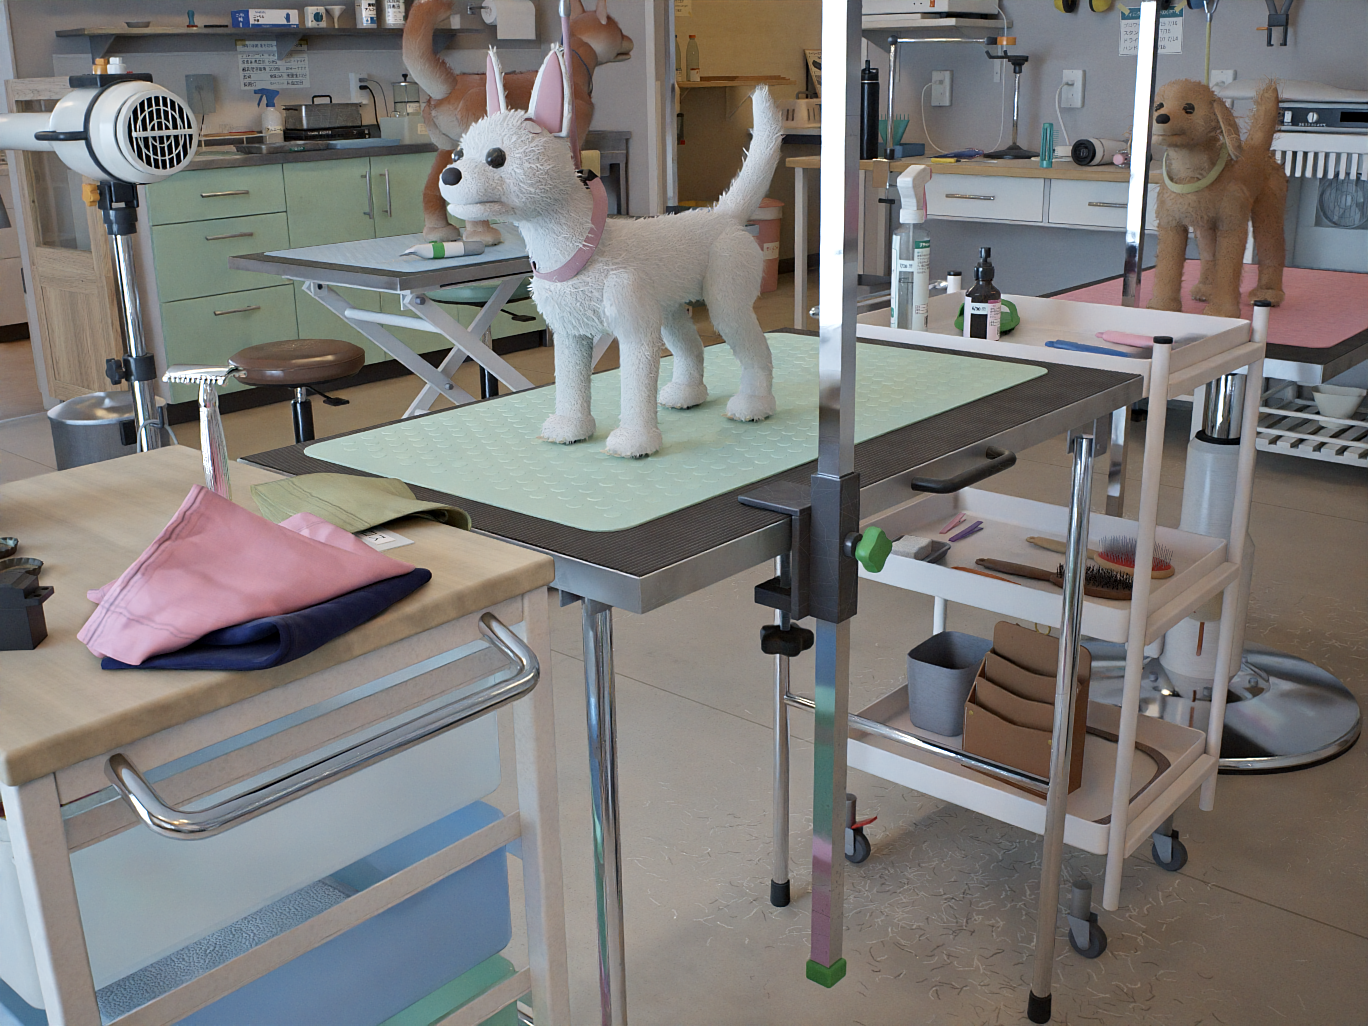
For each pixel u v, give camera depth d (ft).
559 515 3.240
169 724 2.190
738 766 7.421
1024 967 5.702
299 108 16.471
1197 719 7.531
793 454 3.719
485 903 3.012
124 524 3.030
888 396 4.358
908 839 6.684
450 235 10.237
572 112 3.296
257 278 15.219
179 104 7.684
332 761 2.271
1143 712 7.647
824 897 3.530
